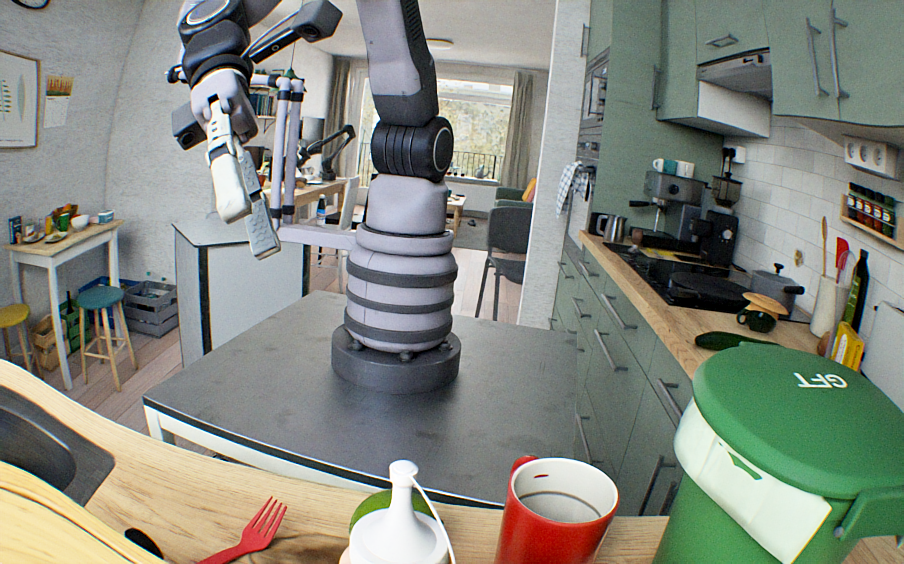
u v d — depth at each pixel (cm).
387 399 71.8
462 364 85.9
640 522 43.7
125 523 31.7
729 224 170.4
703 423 26.5
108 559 11.8
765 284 124.1
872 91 52.6
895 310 67.2
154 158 279.1
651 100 193.8
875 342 74.6
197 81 29.4
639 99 198.7
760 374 28.2
